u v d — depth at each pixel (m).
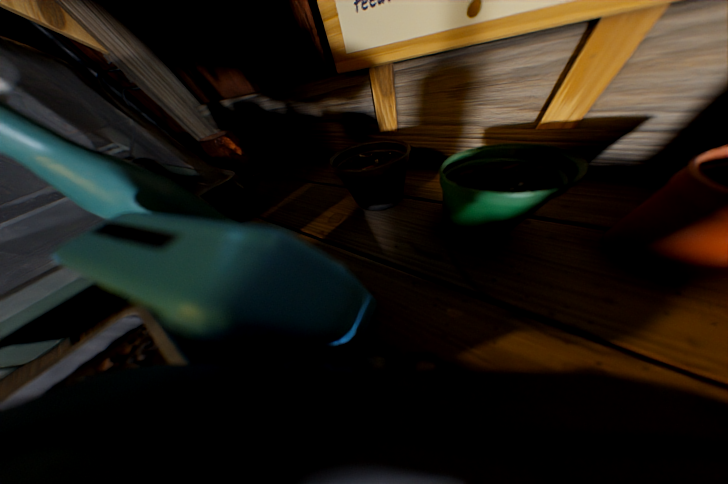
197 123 0.484
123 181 0.116
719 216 0.087
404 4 0.150
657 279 0.125
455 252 0.171
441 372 0.068
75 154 0.105
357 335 0.111
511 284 0.142
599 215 0.168
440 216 0.207
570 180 0.120
